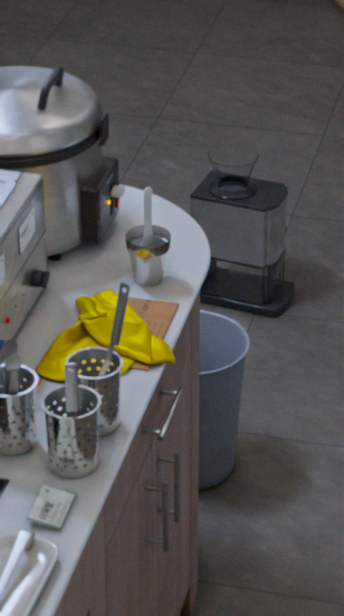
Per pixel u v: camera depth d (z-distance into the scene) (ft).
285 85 20.688
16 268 10.231
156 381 10.051
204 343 14.044
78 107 10.983
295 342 15.805
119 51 21.563
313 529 13.485
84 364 9.607
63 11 22.699
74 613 9.048
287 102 20.273
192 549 12.337
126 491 9.920
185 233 11.561
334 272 16.892
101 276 11.073
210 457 13.710
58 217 11.050
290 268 16.957
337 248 17.300
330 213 17.931
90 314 10.365
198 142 19.358
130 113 20.008
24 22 22.373
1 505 9.043
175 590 11.878
